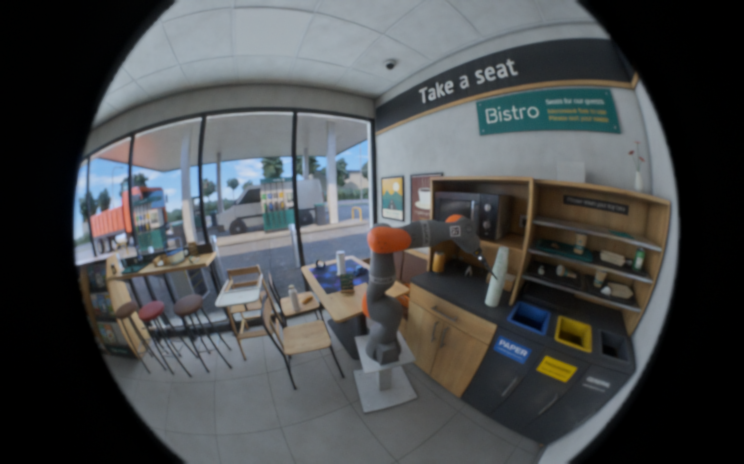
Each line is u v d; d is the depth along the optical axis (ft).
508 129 3.002
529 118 2.489
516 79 2.350
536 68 1.809
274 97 4.775
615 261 1.083
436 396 3.168
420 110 5.055
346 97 6.335
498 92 2.855
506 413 1.674
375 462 1.484
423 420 2.516
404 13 2.100
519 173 3.097
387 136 6.783
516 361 1.834
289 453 1.395
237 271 4.709
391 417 2.699
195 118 3.312
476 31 2.217
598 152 1.383
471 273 3.950
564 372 1.044
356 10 2.007
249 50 2.460
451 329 3.073
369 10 2.029
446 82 3.956
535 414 1.140
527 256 2.551
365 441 2.038
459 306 2.891
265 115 7.526
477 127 3.706
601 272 1.362
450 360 3.092
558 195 2.361
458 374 2.882
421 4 1.734
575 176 1.636
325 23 2.327
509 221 3.302
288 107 5.186
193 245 3.759
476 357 2.537
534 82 2.027
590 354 0.788
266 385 3.188
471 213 3.178
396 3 1.787
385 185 7.338
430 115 4.848
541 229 2.789
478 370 2.463
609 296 1.016
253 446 1.222
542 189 2.656
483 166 3.847
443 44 3.090
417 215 6.069
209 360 3.217
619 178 1.068
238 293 3.911
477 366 2.495
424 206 5.741
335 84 5.518
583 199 1.876
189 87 2.528
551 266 2.556
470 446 1.495
